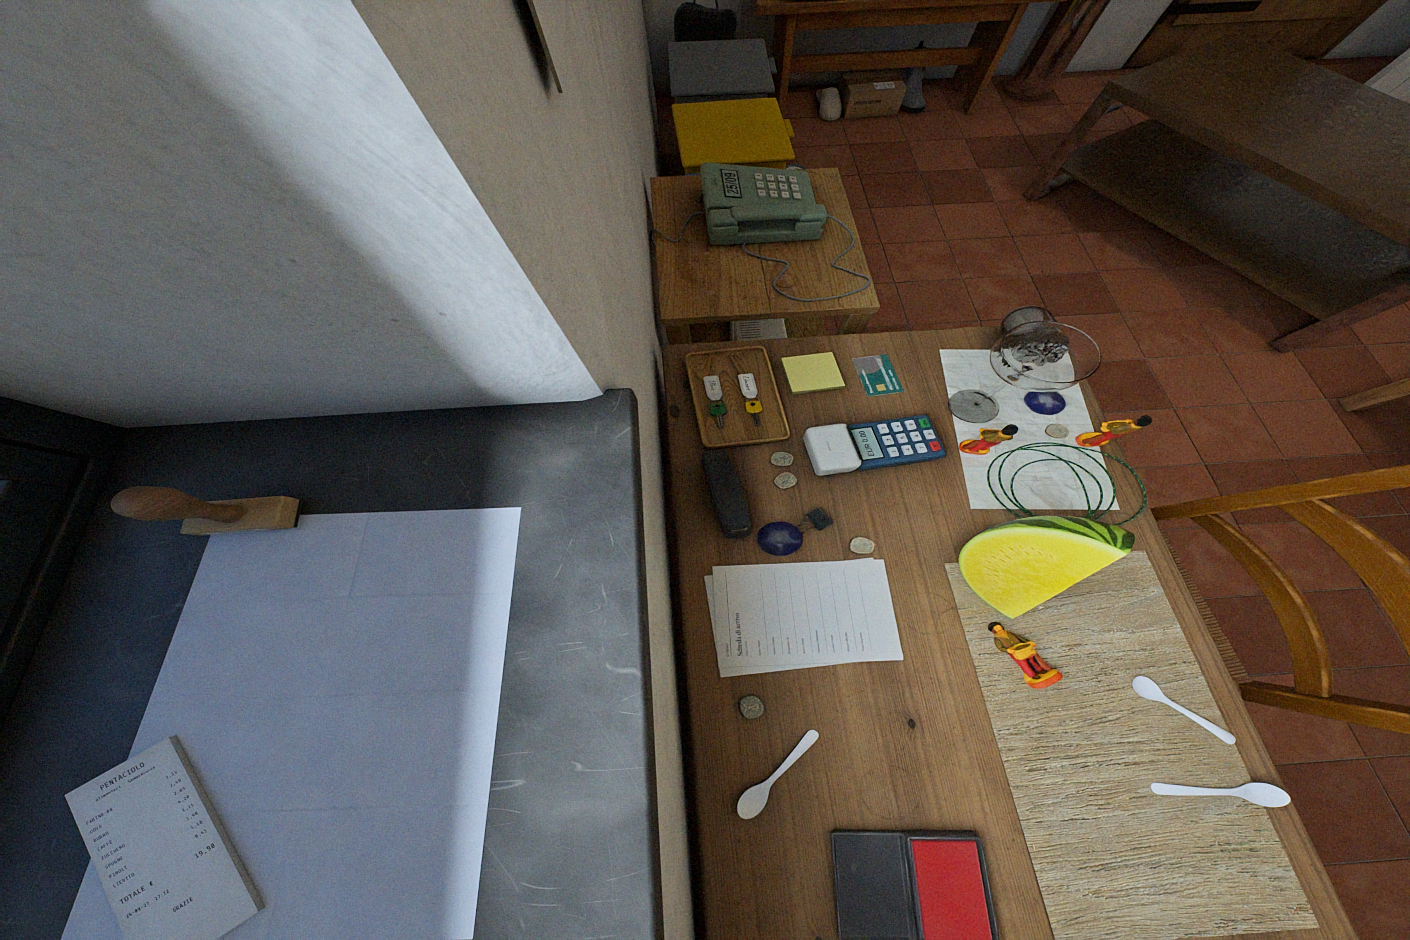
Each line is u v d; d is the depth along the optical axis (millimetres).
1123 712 501
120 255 184
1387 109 1352
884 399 654
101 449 332
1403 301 1262
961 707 506
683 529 585
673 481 611
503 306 232
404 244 188
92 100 129
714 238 786
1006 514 589
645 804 255
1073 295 1648
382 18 123
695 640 535
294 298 216
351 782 259
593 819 252
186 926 233
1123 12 1928
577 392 338
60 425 313
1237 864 451
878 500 598
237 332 240
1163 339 1572
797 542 569
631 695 275
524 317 243
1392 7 1976
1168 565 563
